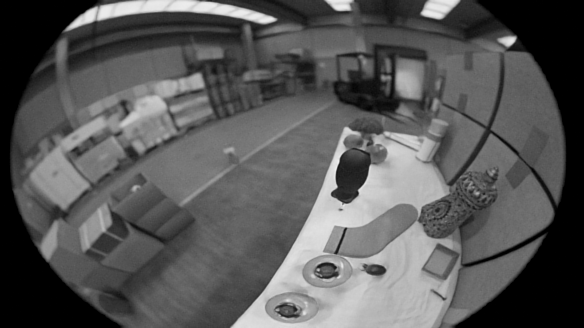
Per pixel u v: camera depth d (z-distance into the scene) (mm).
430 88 3315
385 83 3399
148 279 449
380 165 454
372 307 89
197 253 819
